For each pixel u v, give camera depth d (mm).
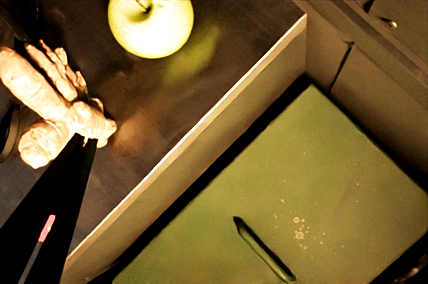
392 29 315
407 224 614
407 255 660
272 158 657
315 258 640
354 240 629
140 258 700
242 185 667
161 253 693
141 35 351
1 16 450
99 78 435
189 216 684
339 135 637
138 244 838
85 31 439
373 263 623
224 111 455
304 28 432
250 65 402
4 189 456
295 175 649
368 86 506
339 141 637
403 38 312
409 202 614
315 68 701
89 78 437
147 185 453
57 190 146
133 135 425
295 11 394
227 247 670
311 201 643
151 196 518
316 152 643
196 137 450
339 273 632
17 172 453
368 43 354
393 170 619
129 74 428
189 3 371
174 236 689
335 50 492
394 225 617
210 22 411
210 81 410
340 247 633
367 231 625
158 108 420
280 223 653
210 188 678
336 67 563
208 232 677
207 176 814
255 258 660
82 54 439
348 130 634
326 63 595
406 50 322
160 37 354
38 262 109
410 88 362
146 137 422
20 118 454
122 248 697
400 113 488
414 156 634
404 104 443
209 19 411
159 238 694
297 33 425
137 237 732
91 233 434
